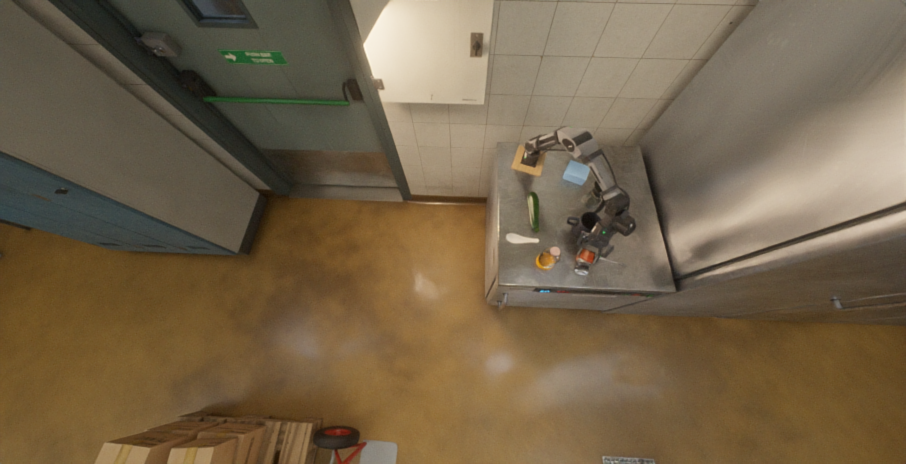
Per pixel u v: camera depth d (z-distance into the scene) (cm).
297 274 213.9
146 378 187.1
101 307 205.1
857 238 67.1
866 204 65.6
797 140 79.8
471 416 178.0
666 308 162.3
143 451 128.0
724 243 101.0
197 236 177.6
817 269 83.5
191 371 188.6
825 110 73.8
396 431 175.1
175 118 161.3
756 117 91.5
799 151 79.3
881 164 63.4
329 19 118.5
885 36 63.6
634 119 147.3
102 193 130.2
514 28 108.4
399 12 92.2
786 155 82.4
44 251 222.0
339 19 107.7
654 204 139.4
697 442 172.2
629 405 179.9
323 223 230.3
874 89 65.0
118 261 218.6
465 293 207.8
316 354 192.3
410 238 224.9
